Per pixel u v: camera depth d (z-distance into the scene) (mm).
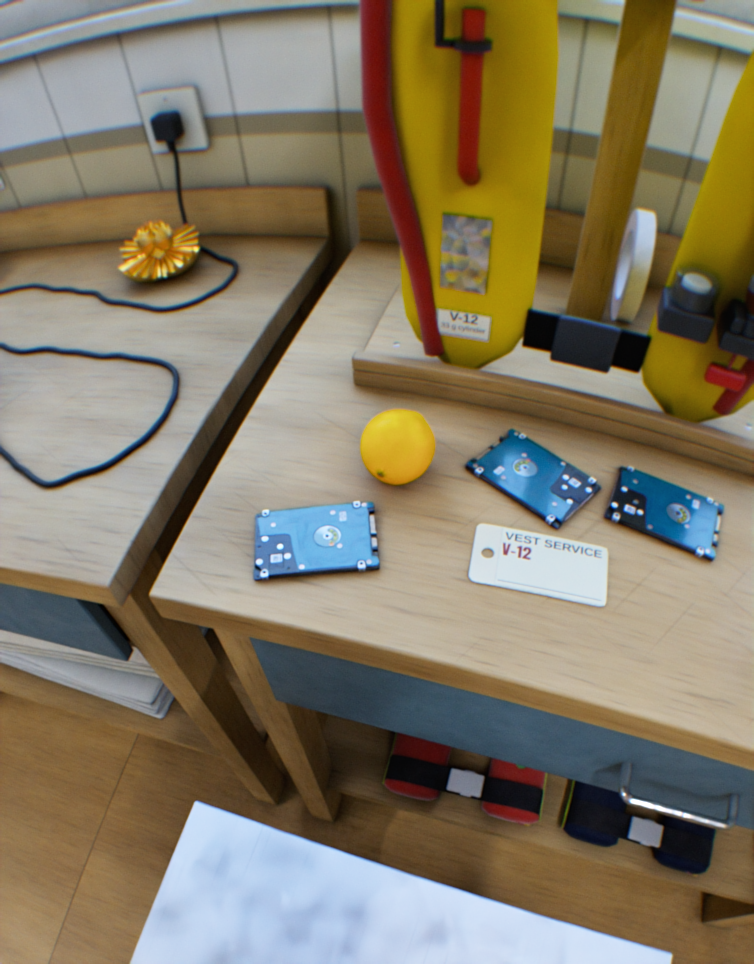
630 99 321
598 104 431
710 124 404
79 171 637
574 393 486
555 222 565
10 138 587
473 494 493
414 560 473
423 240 414
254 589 475
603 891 1207
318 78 480
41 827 1352
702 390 453
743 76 220
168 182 643
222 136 569
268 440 533
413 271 440
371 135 334
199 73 491
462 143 309
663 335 422
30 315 673
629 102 324
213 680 815
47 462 554
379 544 481
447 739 608
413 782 1046
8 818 1366
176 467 534
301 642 479
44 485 537
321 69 469
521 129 306
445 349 513
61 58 475
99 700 1200
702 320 364
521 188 349
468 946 426
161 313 634
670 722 411
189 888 456
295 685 600
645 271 476
